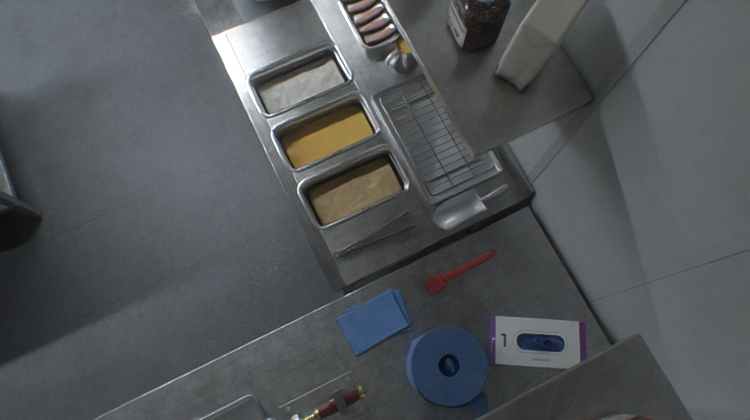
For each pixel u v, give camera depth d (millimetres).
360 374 1534
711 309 1107
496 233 1648
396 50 1704
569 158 1361
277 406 1509
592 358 971
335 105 1769
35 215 2534
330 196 1719
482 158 1711
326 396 1512
